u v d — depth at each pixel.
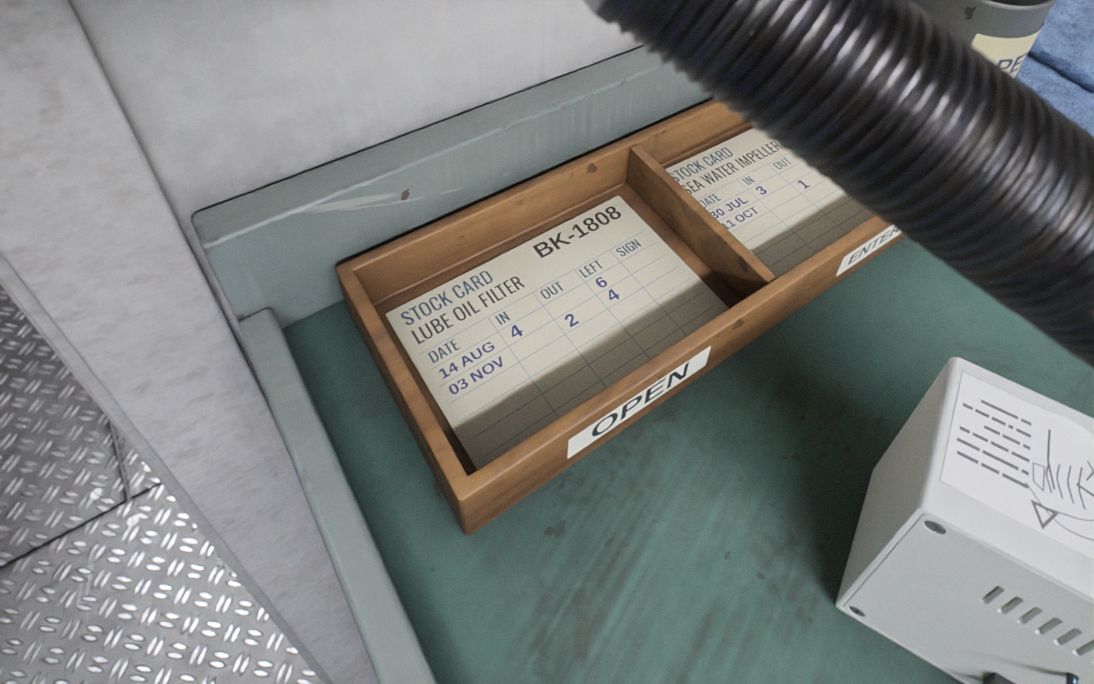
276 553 0.466
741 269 0.342
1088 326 0.065
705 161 0.421
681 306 0.345
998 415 0.225
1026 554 0.195
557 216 0.383
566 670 0.241
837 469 0.299
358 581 0.237
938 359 0.342
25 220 0.247
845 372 0.333
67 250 0.263
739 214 0.392
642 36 0.063
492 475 0.253
